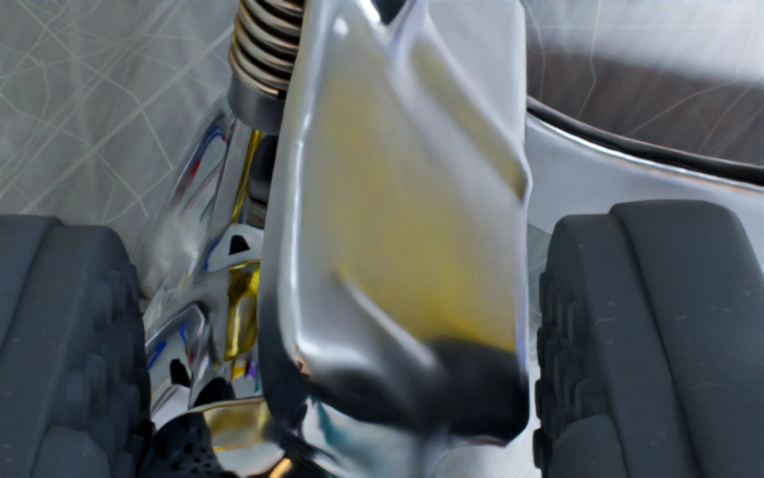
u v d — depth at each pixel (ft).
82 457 0.230
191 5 0.550
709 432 0.224
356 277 0.296
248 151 0.380
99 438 0.271
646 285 0.262
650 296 0.258
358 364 0.280
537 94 0.567
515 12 0.445
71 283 0.267
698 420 0.227
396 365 0.286
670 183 0.504
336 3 0.320
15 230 0.280
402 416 0.285
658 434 0.227
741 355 0.243
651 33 0.559
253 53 0.355
